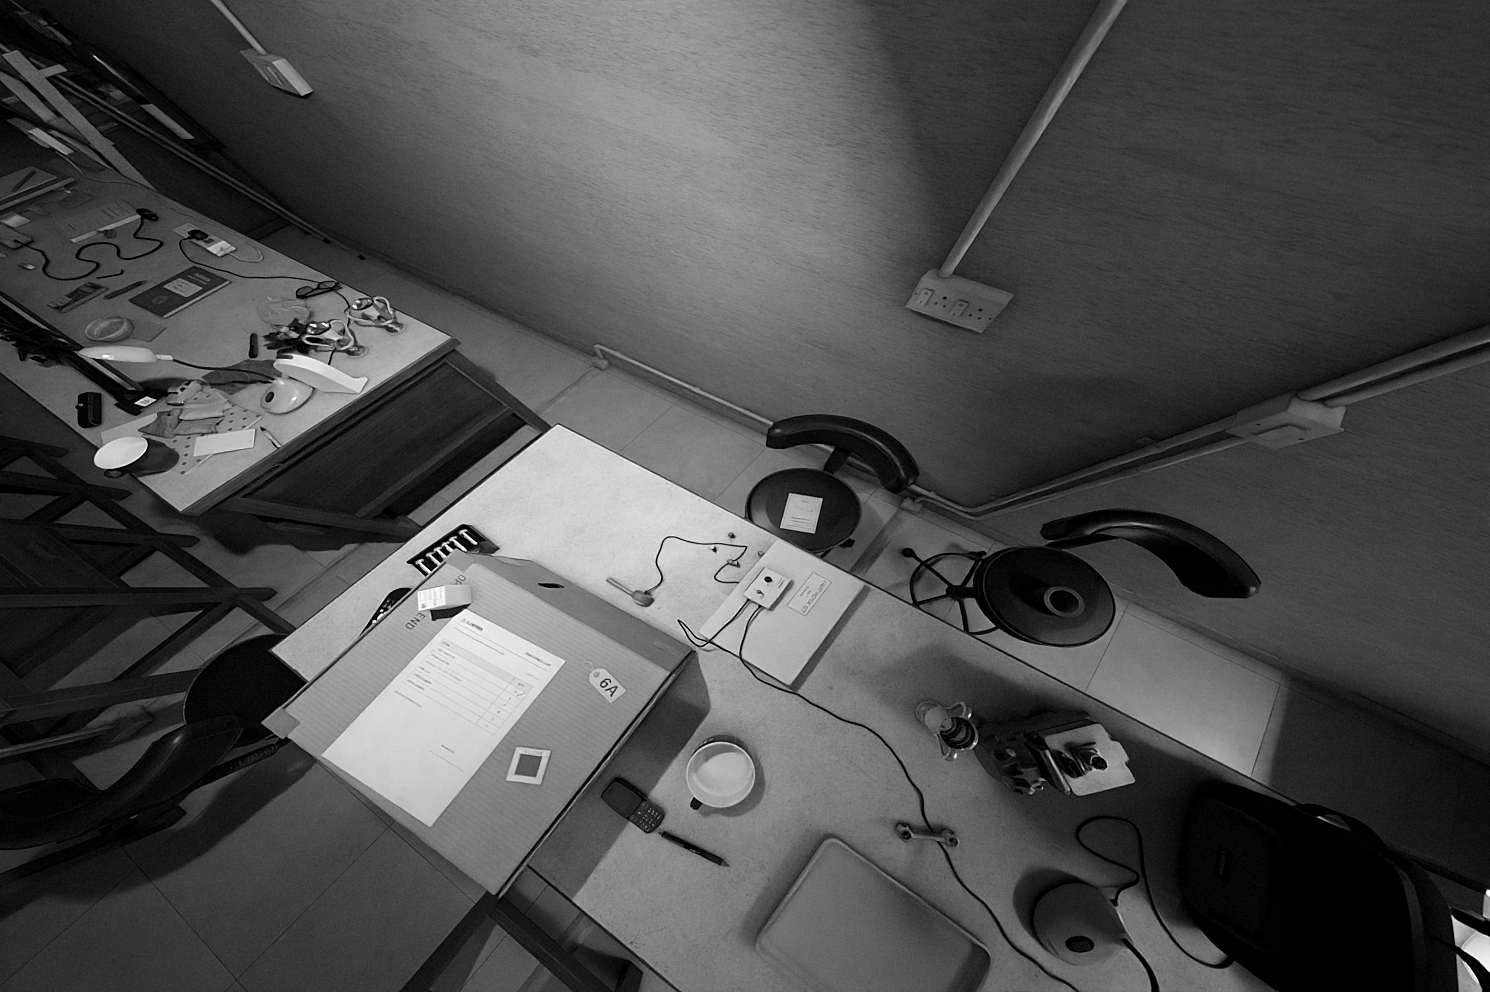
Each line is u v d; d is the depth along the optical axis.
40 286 1.330
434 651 0.616
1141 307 0.664
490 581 0.661
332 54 1.091
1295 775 1.413
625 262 1.287
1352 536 0.858
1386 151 0.418
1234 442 0.777
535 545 0.930
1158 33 0.423
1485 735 1.274
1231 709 1.500
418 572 0.908
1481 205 0.419
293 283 1.316
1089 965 0.610
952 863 0.684
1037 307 0.751
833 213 0.784
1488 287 0.465
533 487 0.993
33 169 1.581
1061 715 0.717
